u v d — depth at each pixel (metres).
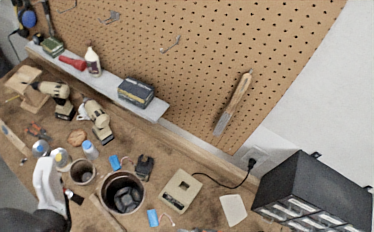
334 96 0.388
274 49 0.375
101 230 0.654
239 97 0.492
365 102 0.344
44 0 0.572
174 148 0.902
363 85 0.324
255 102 0.505
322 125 0.462
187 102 0.646
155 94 0.702
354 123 0.396
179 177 0.779
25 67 0.812
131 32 0.537
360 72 0.311
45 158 0.333
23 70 0.798
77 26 0.633
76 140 0.825
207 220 0.753
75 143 0.821
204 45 0.458
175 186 0.755
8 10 0.884
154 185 0.806
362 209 0.458
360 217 0.440
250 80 0.441
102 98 0.916
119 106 0.900
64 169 0.736
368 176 0.469
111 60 0.684
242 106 0.539
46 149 0.721
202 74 0.529
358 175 0.493
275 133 0.578
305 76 0.400
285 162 0.621
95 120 0.683
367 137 0.394
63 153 0.730
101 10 0.522
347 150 0.462
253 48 0.399
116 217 0.698
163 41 0.509
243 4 0.338
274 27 0.341
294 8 0.292
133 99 0.648
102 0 0.490
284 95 0.469
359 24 0.252
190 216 0.754
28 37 0.934
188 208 0.772
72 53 0.784
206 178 0.863
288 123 0.524
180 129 0.837
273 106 0.482
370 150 0.410
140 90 0.647
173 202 0.735
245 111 0.546
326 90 0.391
